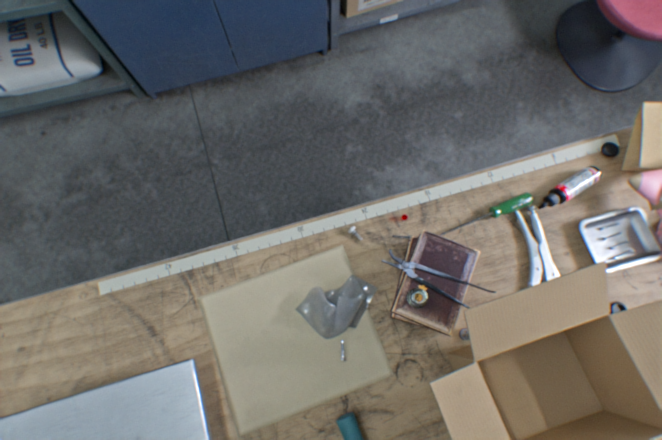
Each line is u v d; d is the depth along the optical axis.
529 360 0.781
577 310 0.641
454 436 0.596
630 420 0.690
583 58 1.923
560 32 1.959
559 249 0.834
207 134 1.887
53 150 1.875
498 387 0.770
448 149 1.857
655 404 0.630
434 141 1.867
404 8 1.886
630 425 0.674
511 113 1.893
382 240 0.842
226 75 1.956
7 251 1.771
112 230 1.788
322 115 1.903
